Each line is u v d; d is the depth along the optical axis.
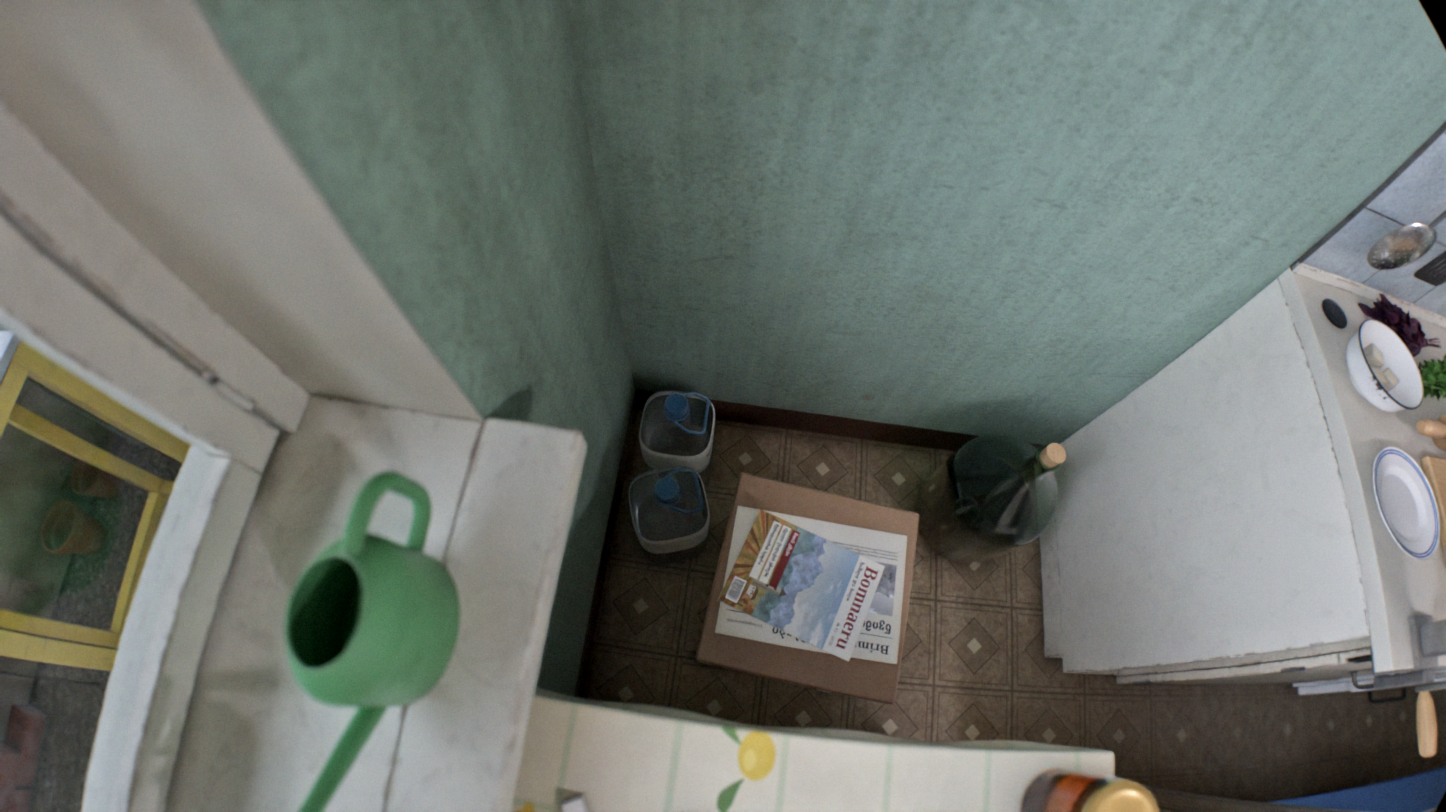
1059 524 1.304
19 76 0.192
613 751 0.535
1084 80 0.550
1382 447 0.576
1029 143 0.642
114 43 0.185
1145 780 1.137
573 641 1.070
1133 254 0.765
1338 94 0.454
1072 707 1.217
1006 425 1.314
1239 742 1.158
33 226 0.247
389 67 0.312
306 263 0.338
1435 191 0.487
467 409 0.528
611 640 1.280
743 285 0.992
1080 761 0.528
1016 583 1.342
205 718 0.421
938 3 0.514
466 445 0.537
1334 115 0.478
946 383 1.185
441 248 0.421
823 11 0.545
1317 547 0.610
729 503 1.418
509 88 0.482
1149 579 0.959
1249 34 0.442
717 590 0.904
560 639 0.965
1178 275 0.780
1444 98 0.391
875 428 1.429
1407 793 0.858
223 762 0.407
